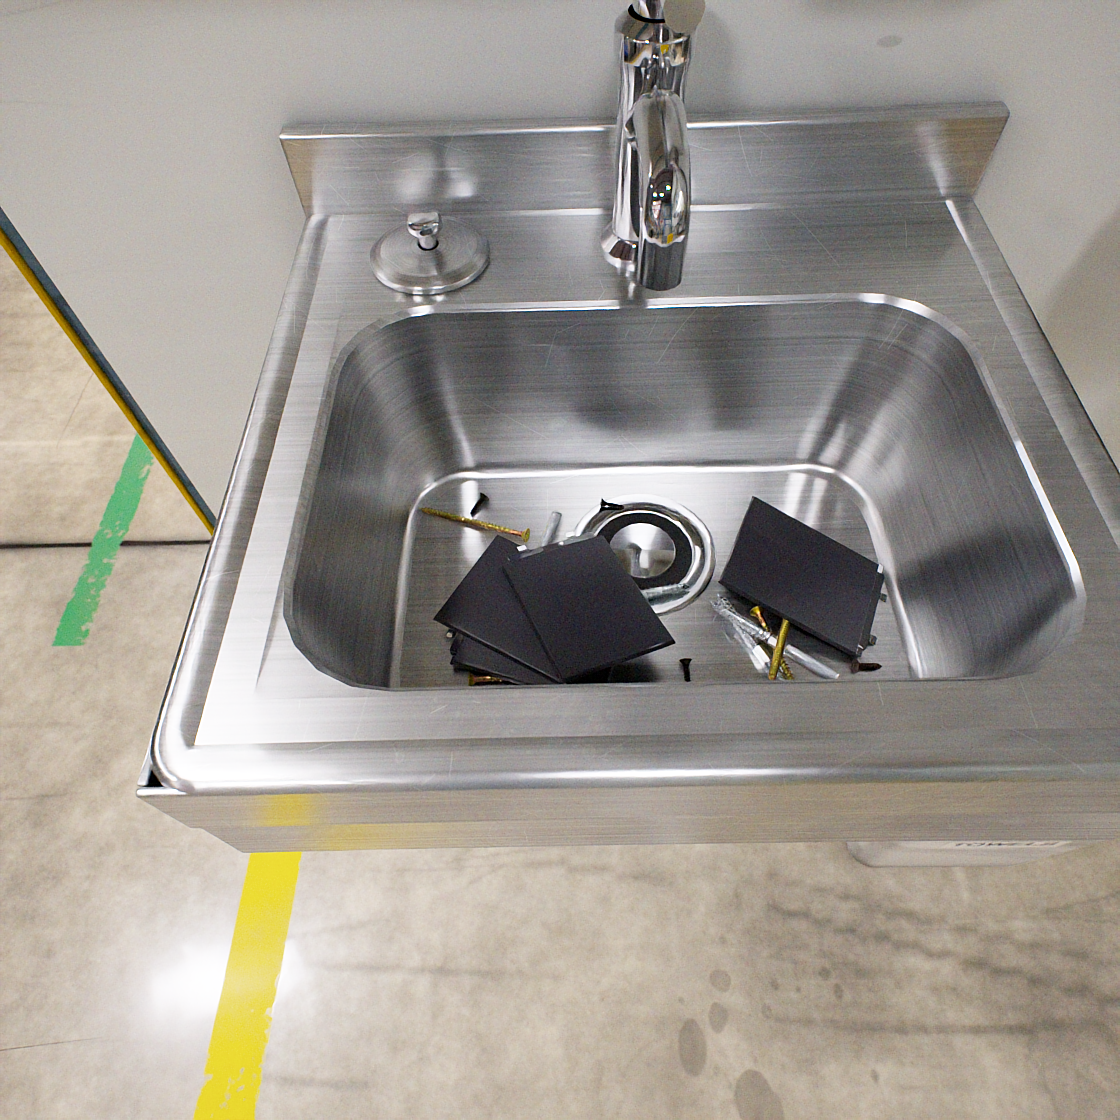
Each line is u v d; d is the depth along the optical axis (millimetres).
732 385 451
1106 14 391
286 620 305
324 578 349
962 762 265
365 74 408
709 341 427
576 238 440
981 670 357
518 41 395
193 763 271
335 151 424
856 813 299
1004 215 481
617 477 499
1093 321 551
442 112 424
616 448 490
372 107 421
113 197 464
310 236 443
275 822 300
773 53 402
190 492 708
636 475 499
